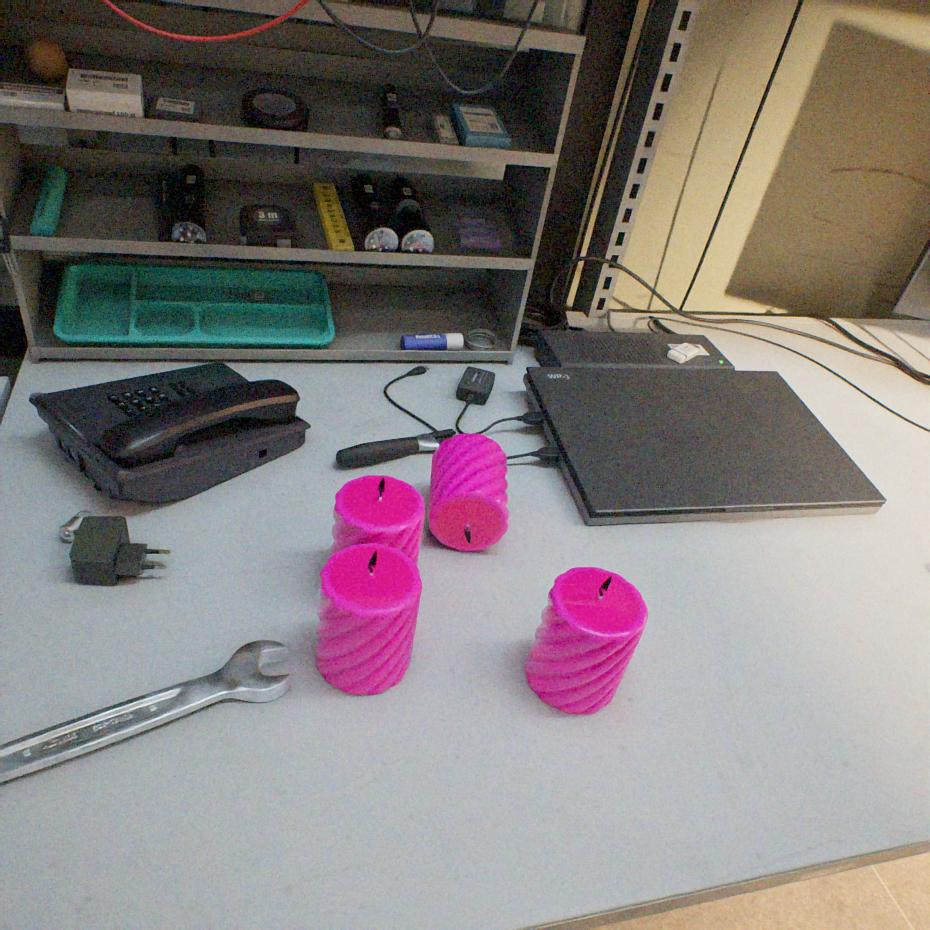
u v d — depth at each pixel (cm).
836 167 118.8
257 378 85.5
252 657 54.0
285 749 50.4
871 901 123.0
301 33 79.4
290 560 64.1
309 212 86.1
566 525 73.1
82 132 80.7
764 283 130.2
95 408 68.2
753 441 84.5
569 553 69.9
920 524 81.9
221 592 60.2
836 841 51.0
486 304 101.7
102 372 82.0
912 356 117.7
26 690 51.0
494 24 70.5
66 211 77.8
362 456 74.2
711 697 59.1
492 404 88.5
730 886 47.9
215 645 56.1
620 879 46.8
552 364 93.2
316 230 84.3
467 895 44.8
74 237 75.6
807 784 54.2
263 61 79.7
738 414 88.0
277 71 80.8
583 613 51.8
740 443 83.8
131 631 56.0
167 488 65.6
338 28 79.9
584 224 114.8
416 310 98.0
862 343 117.3
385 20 68.1
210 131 70.6
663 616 65.3
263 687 52.2
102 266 88.4
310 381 86.7
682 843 49.3
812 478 81.2
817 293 134.4
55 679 52.0
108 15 74.5
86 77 67.3
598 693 54.6
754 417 88.1
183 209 76.7
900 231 129.9
